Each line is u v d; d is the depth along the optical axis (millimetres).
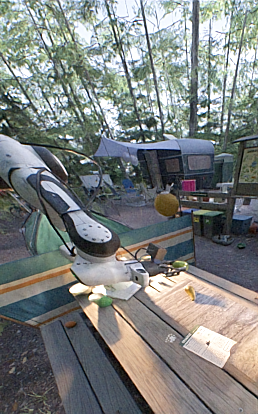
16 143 321
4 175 319
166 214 1611
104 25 8534
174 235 1531
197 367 537
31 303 1098
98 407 670
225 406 445
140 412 647
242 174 2219
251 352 566
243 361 542
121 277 420
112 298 863
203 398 464
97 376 774
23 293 1020
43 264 987
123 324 710
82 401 692
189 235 1671
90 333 987
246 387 481
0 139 305
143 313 757
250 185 2254
